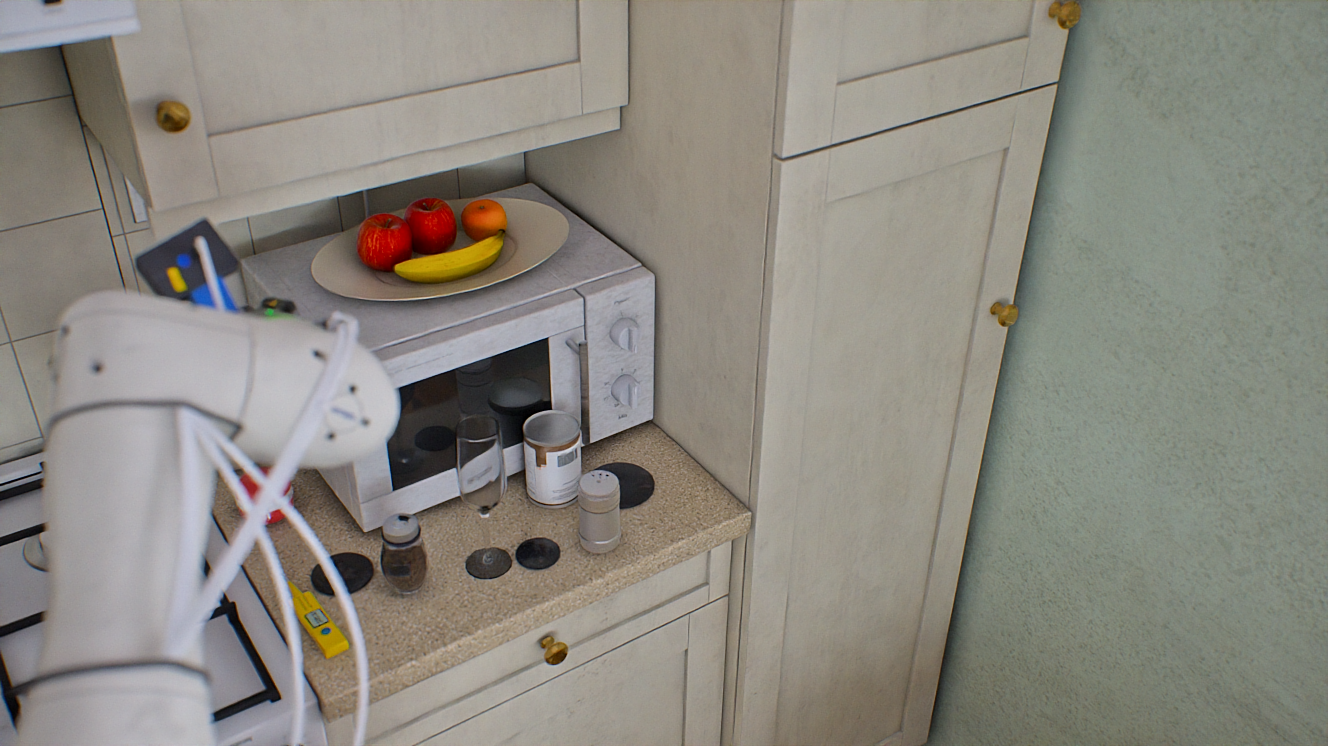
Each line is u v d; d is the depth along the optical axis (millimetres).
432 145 1507
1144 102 1555
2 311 1617
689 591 1785
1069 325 1767
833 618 1965
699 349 1692
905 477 1889
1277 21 1384
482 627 1515
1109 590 1863
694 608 1804
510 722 1688
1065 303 1760
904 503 1922
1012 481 1964
